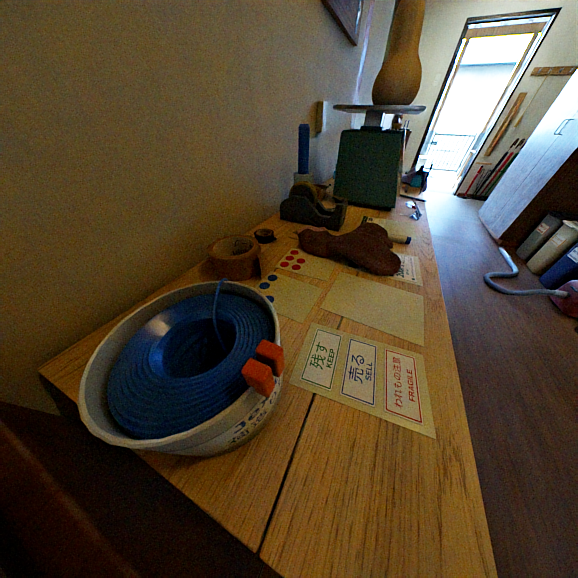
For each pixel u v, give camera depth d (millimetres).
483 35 3657
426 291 347
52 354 239
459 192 3564
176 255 354
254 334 150
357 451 174
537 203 1789
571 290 1299
